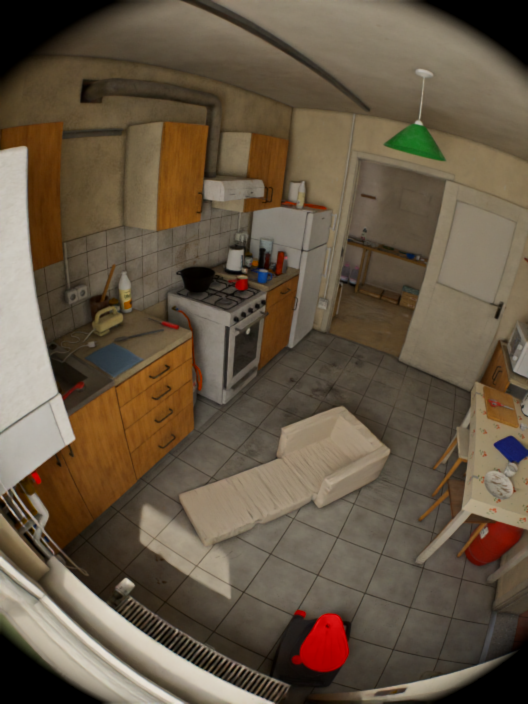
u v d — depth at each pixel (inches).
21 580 18.73
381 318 184.08
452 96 52.82
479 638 46.14
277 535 74.11
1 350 20.58
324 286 151.59
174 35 38.97
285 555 69.54
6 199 16.62
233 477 84.47
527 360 79.63
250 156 89.88
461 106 57.84
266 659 46.82
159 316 102.00
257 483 83.48
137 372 66.75
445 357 133.43
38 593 20.70
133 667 20.27
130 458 72.51
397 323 181.41
